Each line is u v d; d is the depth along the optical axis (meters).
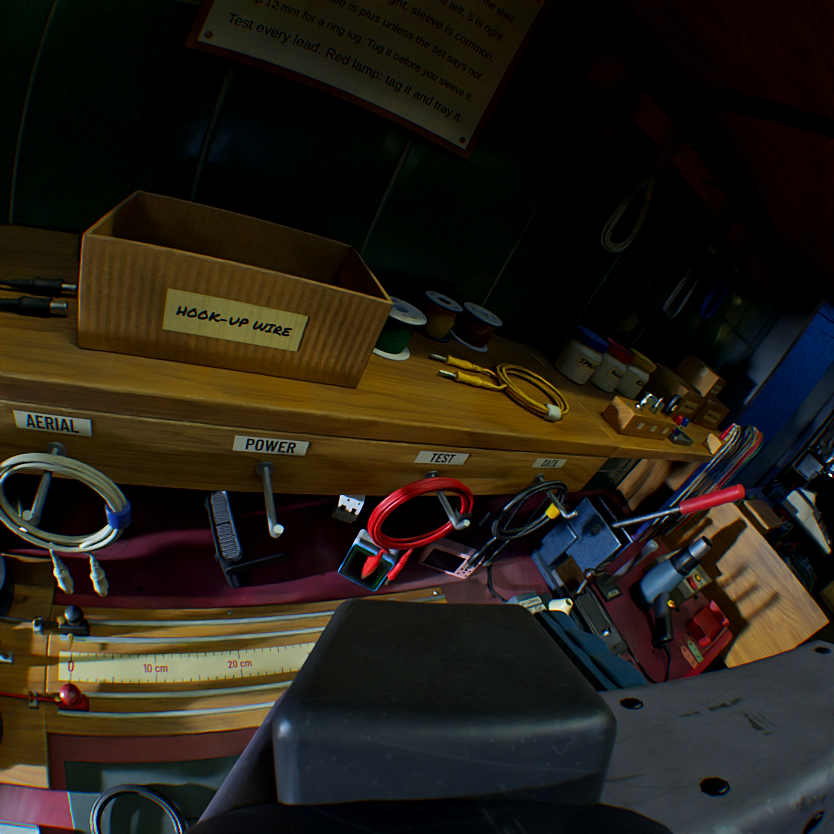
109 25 0.191
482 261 0.518
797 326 0.941
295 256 0.340
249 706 0.356
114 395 0.193
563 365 0.593
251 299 0.228
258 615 0.456
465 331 0.497
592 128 0.434
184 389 0.218
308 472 0.295
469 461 0.363
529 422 0.401
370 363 0.350
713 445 0.691
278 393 0.258
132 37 0.210
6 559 0.317
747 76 0.307
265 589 0.505
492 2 0.292
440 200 0.441
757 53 0.254
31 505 0.364
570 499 1.061
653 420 0.522
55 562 0.222
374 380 0.329
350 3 0.261
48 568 0.347
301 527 0.619
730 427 0.686
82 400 0.186
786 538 1.396
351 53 0.296
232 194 0.351
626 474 1.208
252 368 0.259
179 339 0.224
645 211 0.518
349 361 0.287
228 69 0.271
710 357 0.947
